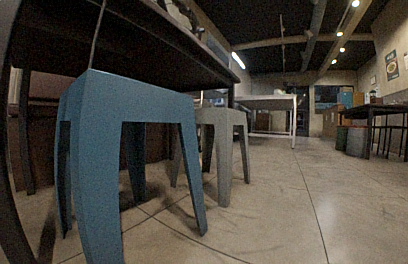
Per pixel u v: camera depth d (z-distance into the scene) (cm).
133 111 22.6
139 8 30.6
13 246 10.5
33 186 42.6
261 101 284.9
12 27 10.5
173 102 32.0
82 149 15.1
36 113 47.4
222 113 62.1
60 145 30.2
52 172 56.1
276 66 499.4
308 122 497.7
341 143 186.7
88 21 28.3
